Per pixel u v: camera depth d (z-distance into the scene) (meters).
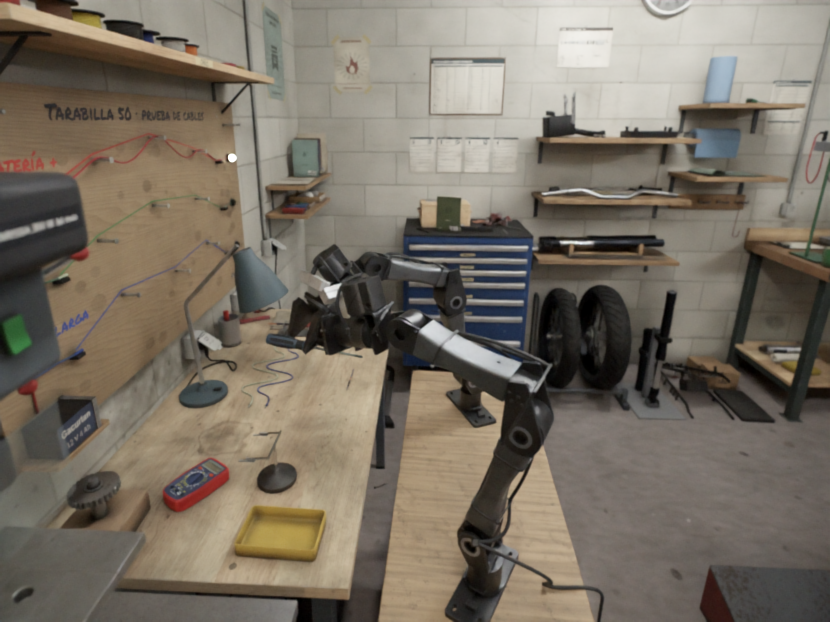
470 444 1.279
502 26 2.688
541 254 2.850
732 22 2.627
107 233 1.122
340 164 2.954
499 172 2.916
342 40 2.749
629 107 2.778
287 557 0.902
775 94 2.716
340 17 2.715
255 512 1.002
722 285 3.056
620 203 2.624
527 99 2.792
